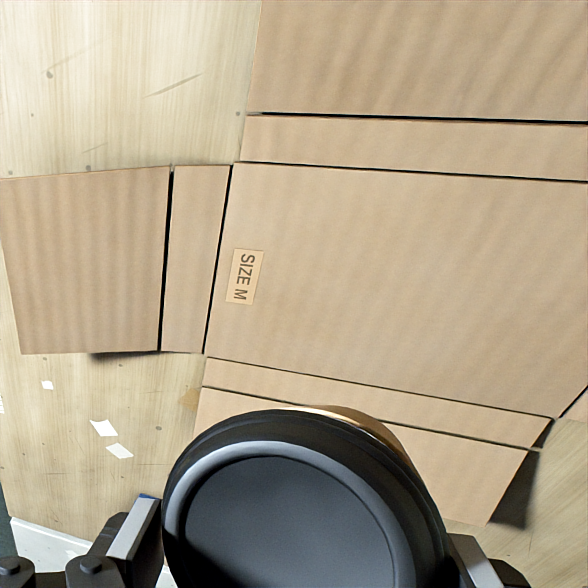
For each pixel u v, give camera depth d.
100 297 0.458
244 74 0.324
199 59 0.328
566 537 0.484
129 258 0.428
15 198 0.398
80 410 0.621
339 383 0.454
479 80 0.274
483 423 0.427
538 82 0.266
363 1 0.260
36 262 0.438
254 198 0.372
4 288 0.528
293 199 0.363
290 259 0.393
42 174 0.423
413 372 0.421
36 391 0.626
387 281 0.378
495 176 0.313
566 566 0.509
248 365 0.478
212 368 0.494
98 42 0.342
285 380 0.472
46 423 0.665
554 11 0.240
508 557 0.529
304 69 0.297
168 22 0.320
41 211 0.404
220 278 0.426
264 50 0.295
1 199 0.400
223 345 0.473
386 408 0.451
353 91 0.299
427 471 0.464
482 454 0.440
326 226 0.367
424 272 0.364
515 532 0.503
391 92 0.293
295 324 0.430
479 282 0.355
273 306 0.426
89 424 0.633
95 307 0.466
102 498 0.742
